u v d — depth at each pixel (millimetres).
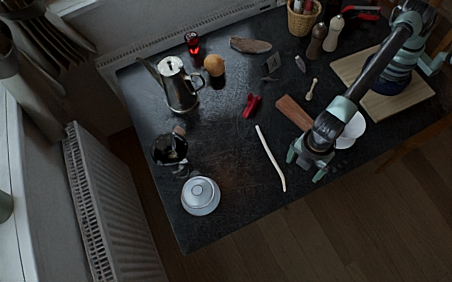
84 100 1381
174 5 1157
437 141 1607
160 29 1232
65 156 960
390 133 858
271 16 1139
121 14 1078
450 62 672
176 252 1451
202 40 1105
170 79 806
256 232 1466
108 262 805
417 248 1348
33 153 813
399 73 814
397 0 1335
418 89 904
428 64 751
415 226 1400
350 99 457
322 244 1410
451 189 1466
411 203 1458
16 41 873
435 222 1396
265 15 1144
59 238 749
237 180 829
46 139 938
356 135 757
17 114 742
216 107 954
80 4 943
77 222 896
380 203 1476
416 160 1566
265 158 854
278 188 809
